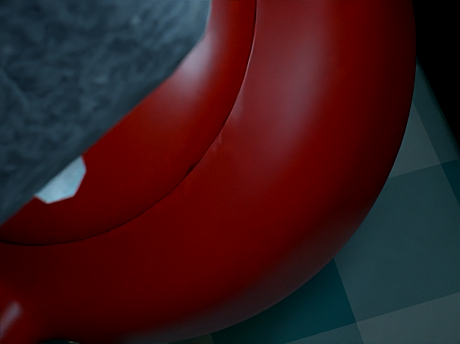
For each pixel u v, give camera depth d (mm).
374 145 121
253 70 110
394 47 121
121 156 108
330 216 120
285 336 201
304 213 116
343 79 113
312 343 199
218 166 112
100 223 112
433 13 1155
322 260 130
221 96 108
